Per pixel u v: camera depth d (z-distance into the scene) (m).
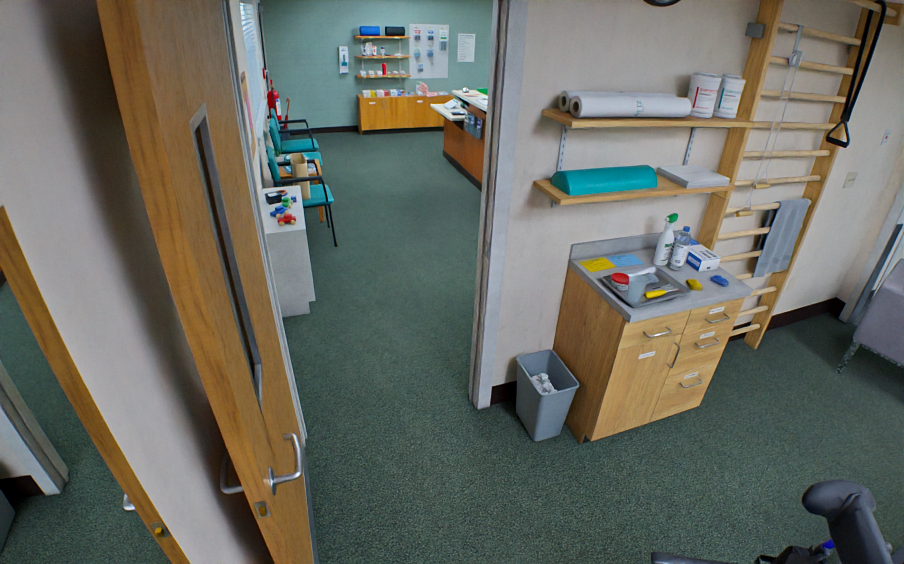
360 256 4.018
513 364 2.497
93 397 0.553
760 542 1.889
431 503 2.058
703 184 1.999
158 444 0.749
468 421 2.491
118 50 0.495
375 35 6.938
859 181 2.818
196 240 0.688
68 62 0.572
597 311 2.074
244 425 0.842
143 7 0.508
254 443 0.910
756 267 2.650
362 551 1.844
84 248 0.588
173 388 0.883
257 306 1.313
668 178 2.066
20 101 0.450
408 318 3.275
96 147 0.657
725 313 2.116
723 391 2.740
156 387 0.790
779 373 2.889
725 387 2.770
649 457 2.311
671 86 1.952
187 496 0.840
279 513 1.053
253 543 1.315
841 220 2.959
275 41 6.682
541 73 1.731
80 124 0.605
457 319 3.289
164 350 0.867
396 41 7.274
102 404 0.575
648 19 1.757
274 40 6.671
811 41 2.087
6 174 0.419
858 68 2.017
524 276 2.211
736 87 1.848
